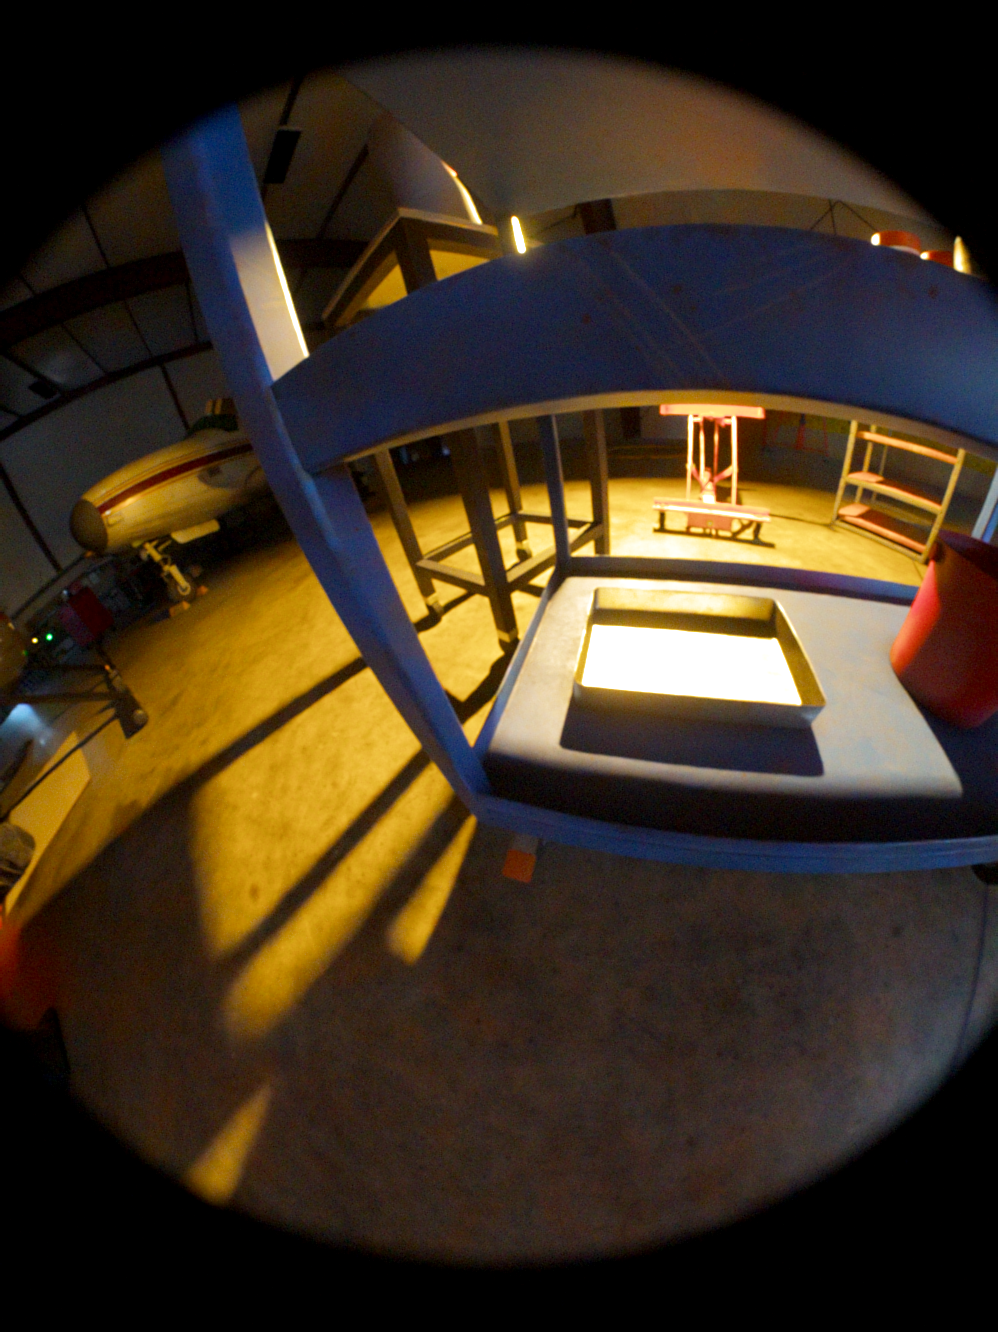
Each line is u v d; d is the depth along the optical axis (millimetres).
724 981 225
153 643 1869
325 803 553
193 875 435
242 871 446
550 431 447
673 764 292
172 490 1865
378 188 2207
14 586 3587
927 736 191
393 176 200
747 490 1519
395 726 679
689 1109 118
